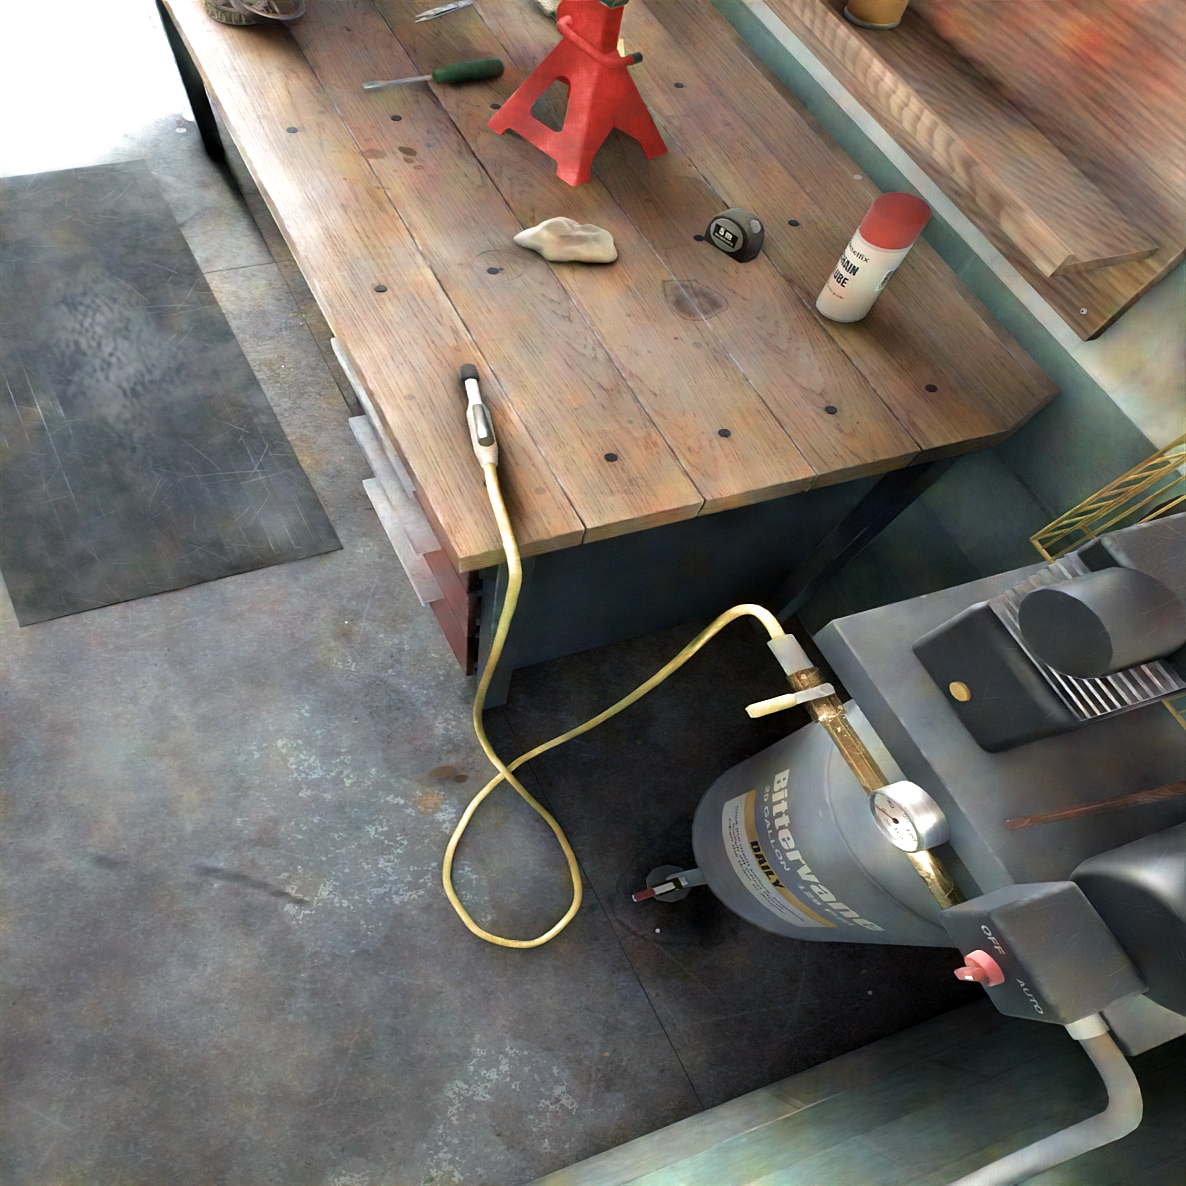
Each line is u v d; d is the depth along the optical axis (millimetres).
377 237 1240
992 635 764
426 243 1245
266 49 1398
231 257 2350
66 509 1964
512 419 1123
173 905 1629
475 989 1618
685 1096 1575
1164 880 667
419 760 1796
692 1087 1582
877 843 896
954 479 1393
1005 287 1164
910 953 1724
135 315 2226
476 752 1816
